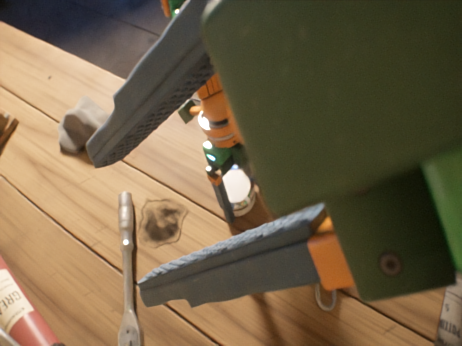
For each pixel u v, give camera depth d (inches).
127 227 21.94
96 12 89.28
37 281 22.00
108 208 23.83
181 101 4.55
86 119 25.60
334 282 2.99
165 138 25.97
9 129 27.98
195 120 26.41
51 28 89.08
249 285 3.83
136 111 4.47
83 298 21.16
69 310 20.90
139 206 23.60
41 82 30.54
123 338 18.96
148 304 5.40
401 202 2.21
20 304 19.46
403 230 2.24
